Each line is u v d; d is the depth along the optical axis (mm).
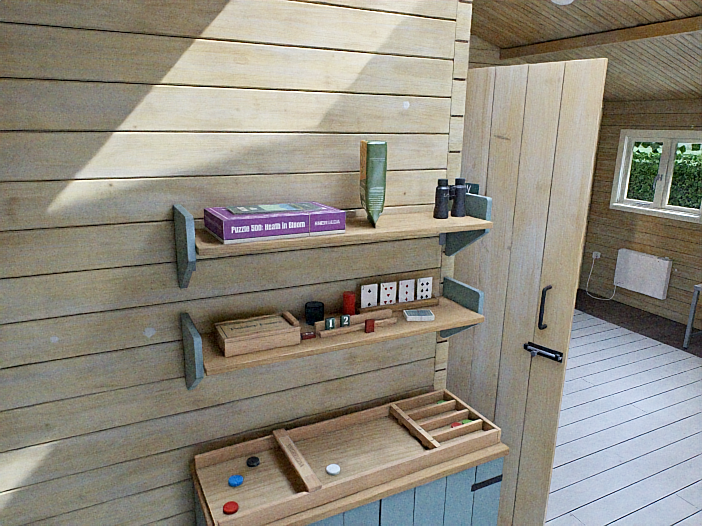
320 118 1498
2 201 1200
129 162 1300
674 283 4954
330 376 1729
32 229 1246
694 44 3582
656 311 5146
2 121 1164
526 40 4328
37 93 1181
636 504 2548
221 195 1423
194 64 1314
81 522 1467
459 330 1789
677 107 4763
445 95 1669
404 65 1578
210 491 1424
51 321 1307
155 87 1286
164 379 1476
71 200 1263
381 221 1560
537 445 1989
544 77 1734
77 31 1187
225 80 1356
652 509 2516
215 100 1357
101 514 1487
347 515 1431
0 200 1198
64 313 1316
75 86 1210
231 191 1433
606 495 2609
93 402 1402
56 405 1361
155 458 1520
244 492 1422
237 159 1419
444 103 1674
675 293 4955
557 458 2892
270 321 1468
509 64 4762
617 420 3279
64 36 1178
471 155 1996
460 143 1738
